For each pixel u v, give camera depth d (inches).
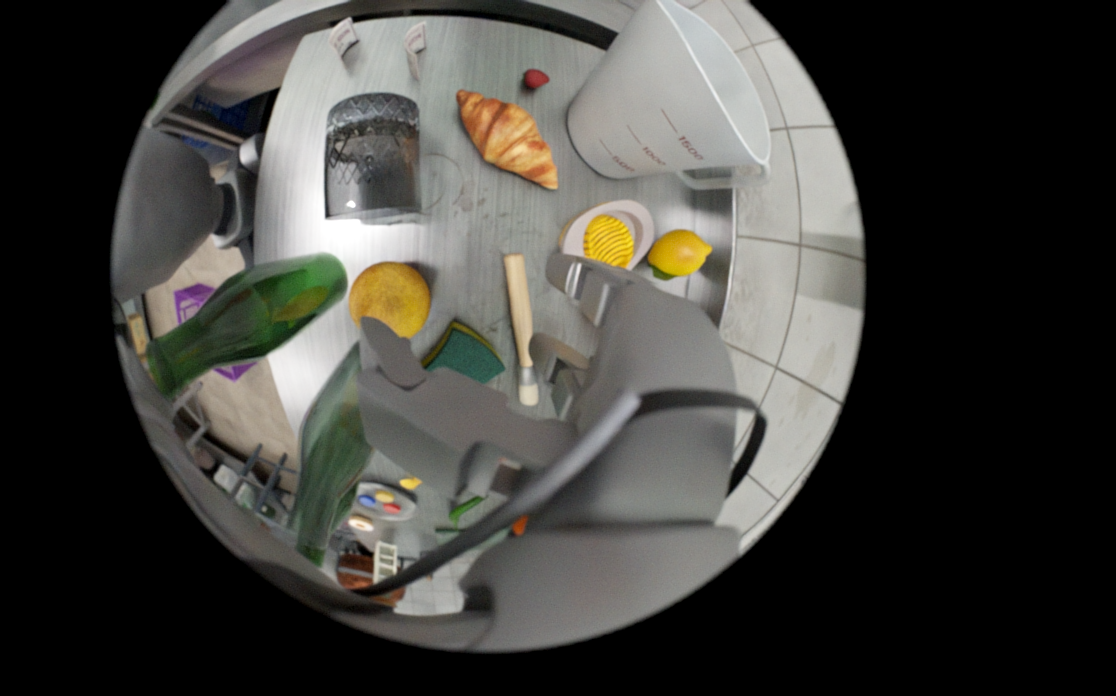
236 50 4.92
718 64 3.92
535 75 8.47
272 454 43.79
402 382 2.41
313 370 9.90
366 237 9.46
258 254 8.61
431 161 9.38
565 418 4.66
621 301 2.84
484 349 9.79
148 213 2.57
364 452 11.03
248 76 11.01
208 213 7.59
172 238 4.65
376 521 12.36
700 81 3.03
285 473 45.42
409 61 7.42
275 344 9.37
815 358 3.24
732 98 4.49
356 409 10.55
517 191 10.11
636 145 6.84
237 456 41.50
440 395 2.36
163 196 3.54
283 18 5.14
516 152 8.60
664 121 5.01
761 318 7.42
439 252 10.03
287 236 8.80
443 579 32.52
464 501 12.81
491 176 9.85
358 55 7.78
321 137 8.35
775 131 4.88
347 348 10.03
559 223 10.61
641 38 3.83
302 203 8.71
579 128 8.99
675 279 12.27
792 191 4.92
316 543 22.46
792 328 5.22
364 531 12.56
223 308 29.48
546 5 7.79
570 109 9.43
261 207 8.29
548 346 6.30
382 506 11.91
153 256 3.29
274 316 9.19
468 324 10.70
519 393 11.69
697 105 3.63
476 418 2.12
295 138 8.08
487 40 8.62
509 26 8.57
